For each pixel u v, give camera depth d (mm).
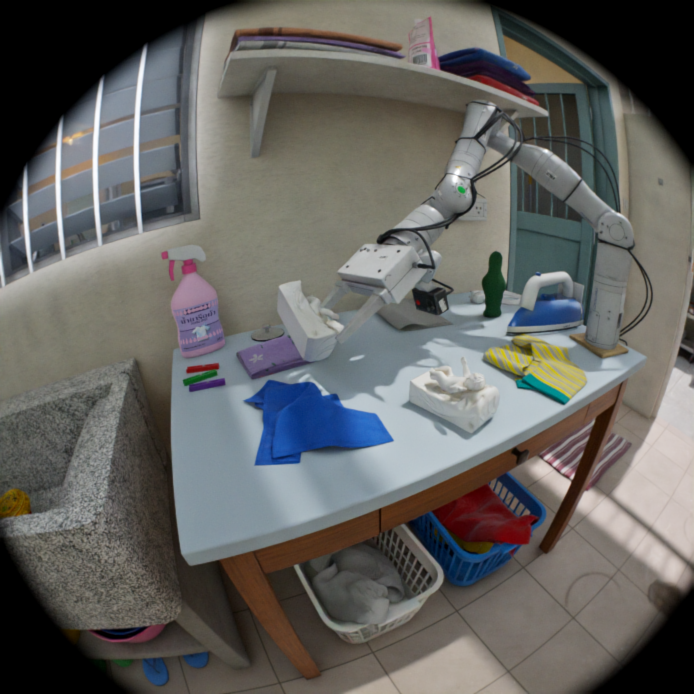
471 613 918
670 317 1432
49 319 629
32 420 584
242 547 349
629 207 1469
